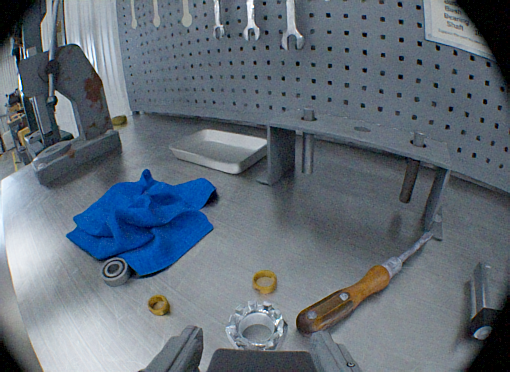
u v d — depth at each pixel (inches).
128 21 29.33
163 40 27.39
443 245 10.32
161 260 11.09
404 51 13.73
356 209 13.83
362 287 8.36
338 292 8.34
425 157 9.64
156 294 9.84
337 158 19.58
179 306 9.33
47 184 20.11
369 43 15.15
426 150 10.29
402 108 16.13
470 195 13.61
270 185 16.64
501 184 12.25
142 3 25.98
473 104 11.85
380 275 8.54
